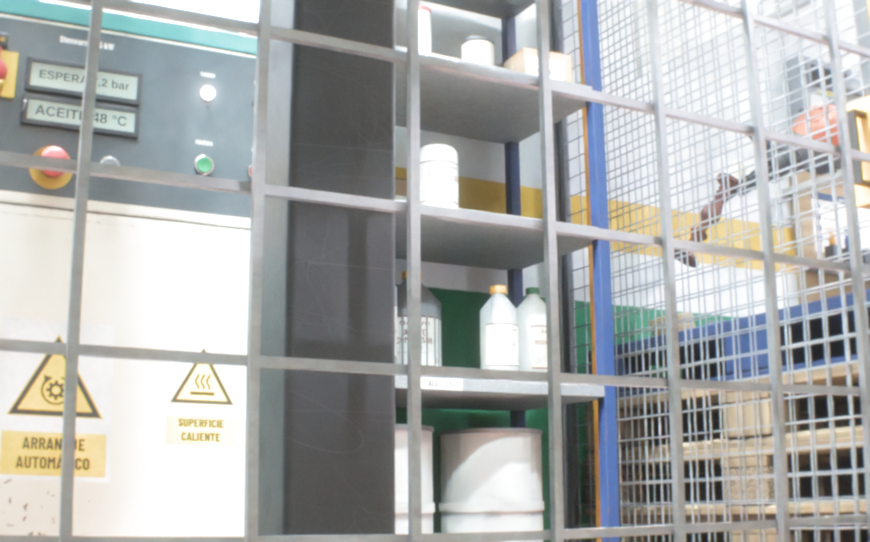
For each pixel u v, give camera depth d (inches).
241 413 59.58
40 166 11.23
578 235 14.47
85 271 56.91
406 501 87.09
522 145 115.95
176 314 58.87
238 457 59.03
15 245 55.37
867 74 78.72
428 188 93.86
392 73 15.36
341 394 14.09
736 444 92.36
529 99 100.58
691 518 96.80
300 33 12.99
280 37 12.88
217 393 59.12
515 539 13.10
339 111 14.84
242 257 61.29
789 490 88.97
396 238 96.80
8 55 56.83
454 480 93.91
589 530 13.63
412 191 13.18
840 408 98.43
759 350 91.66
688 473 110.47
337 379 14.10
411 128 13.34
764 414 89.80
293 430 13.69
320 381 13.98
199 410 58.47
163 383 57.82
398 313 95.40
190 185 12.02
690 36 131.24
